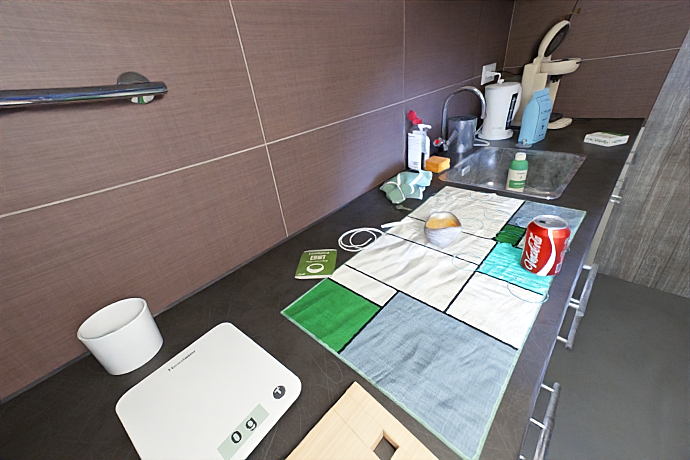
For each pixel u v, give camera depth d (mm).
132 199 544
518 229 760
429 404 413
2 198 444
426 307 561
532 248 588
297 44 709
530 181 1299
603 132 1271
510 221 796
